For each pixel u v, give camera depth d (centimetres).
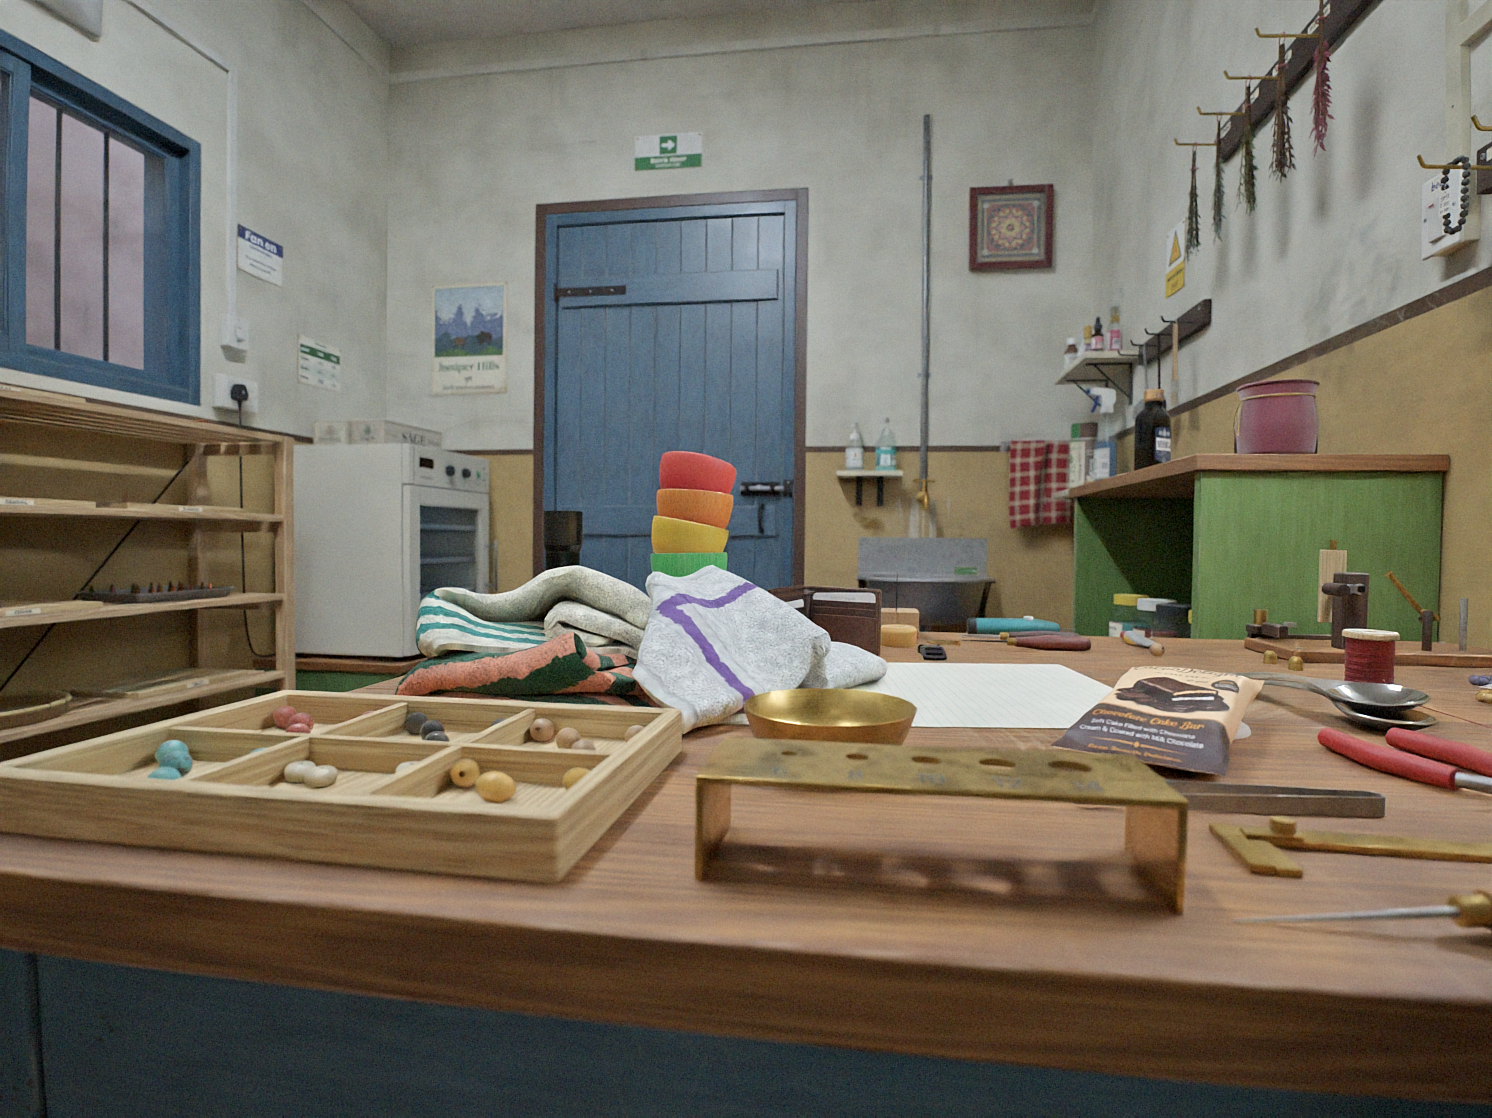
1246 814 31.2
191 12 196.4
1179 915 22.6
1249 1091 21.3
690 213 263.5
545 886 24.3
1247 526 93.6
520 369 274.1
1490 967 19.7
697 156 262.2
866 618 73.2
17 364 158.3
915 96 251.2
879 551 256.9
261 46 219.7
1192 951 20.6
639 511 269.3
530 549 275.5
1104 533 153.0
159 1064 26.5
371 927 22.7
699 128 262.1
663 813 31.0
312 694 42.5
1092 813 31.3
